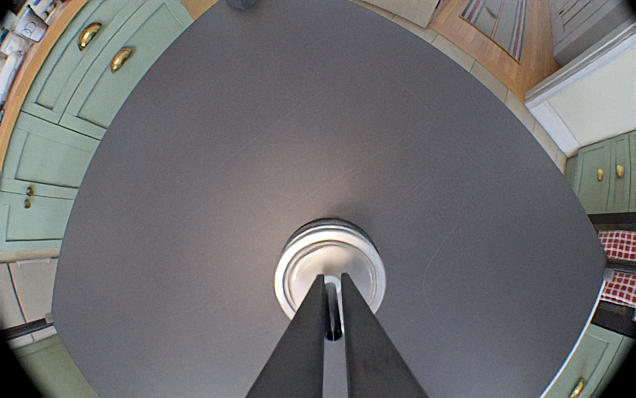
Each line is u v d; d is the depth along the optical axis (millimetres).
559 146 940
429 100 280
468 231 247
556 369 167
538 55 1087
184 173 277
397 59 293
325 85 289
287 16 319
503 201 250
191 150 283
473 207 252
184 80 306
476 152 264
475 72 1056
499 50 1090
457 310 228
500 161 260
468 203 253
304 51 301
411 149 269
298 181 268
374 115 279
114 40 358
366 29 306
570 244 224
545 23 1175
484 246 242
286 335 58
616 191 411
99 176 288
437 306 232
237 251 257
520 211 245
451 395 197
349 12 315
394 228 254
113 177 285
